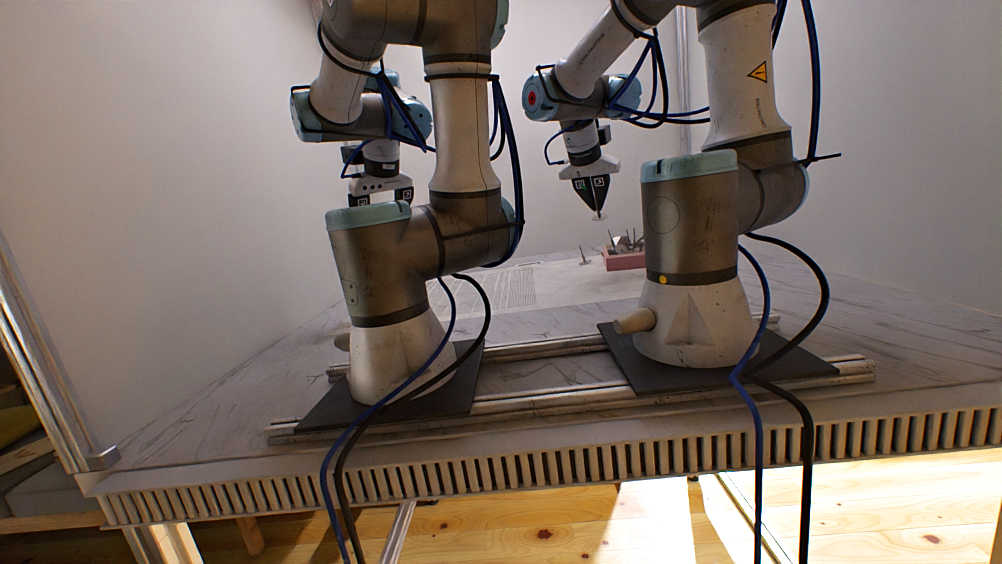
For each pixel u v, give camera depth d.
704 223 0.356
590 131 0.682
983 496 1.165
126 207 0.499
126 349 0.475
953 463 1.293
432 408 0.375
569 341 0.498
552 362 0.489
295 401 0.491
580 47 0.467
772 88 0.409
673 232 0.369
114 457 0.412
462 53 0.377
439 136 0.421
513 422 0.377
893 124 0.525
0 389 1.856
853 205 0.605
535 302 0.747
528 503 1.397
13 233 0.385
